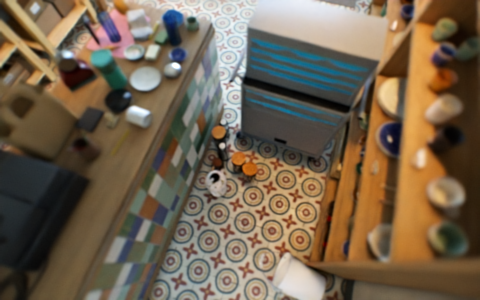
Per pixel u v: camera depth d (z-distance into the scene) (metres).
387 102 1.372
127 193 1.110
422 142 0.940
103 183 1.111
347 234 1.488
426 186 0.878
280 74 1.443
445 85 0.963
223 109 2.284
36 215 0.919
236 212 1.976
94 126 1.199
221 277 1.807
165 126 1.258
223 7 2.801
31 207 0.898
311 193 2.035
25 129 0.981
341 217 1.525
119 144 1.175
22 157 0.969
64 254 1.004
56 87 1.296
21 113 1.071
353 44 1.191
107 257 1.077
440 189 0.863
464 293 0.794
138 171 1.147
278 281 1.772
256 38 1.274
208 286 1.785
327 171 2.105
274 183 2.064
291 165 2.122
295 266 1.642
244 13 2.769
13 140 0.947
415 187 0.876
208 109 1.853
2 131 1.019
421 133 0.954
